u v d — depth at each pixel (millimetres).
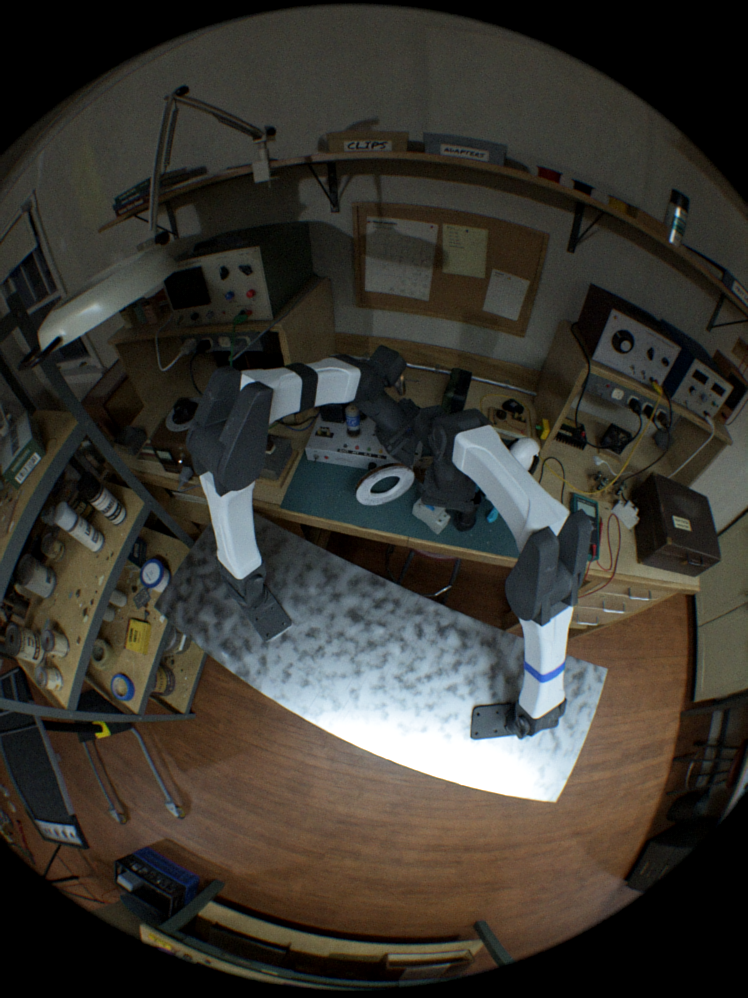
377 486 829
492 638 579
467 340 956
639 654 1214
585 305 609
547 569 300
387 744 481
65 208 540
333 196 633
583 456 867
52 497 1022
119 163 442
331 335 1018
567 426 885
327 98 341
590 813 735
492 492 394
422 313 908
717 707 586
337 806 999
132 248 807
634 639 1271
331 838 888
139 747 1087
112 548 779
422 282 816
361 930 452
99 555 766
